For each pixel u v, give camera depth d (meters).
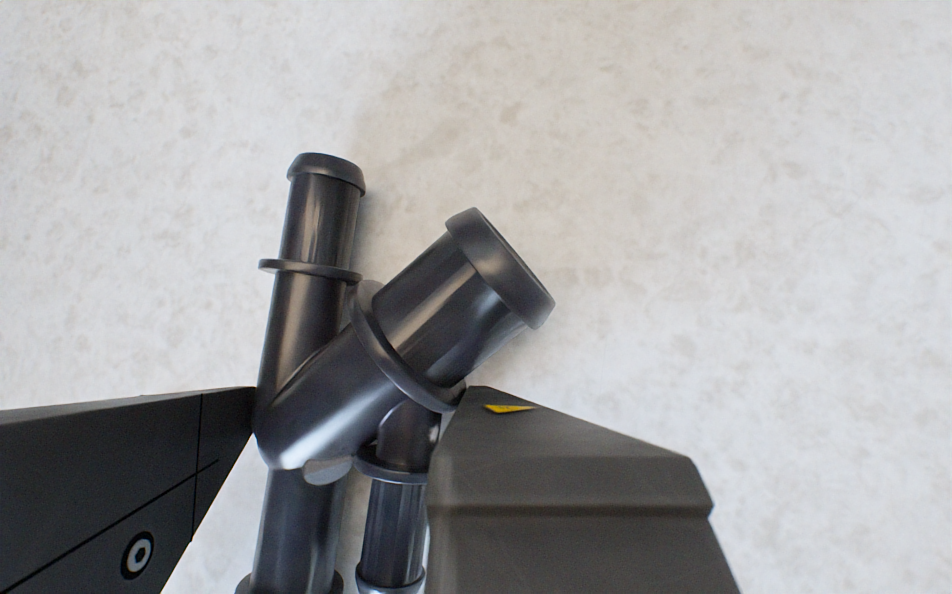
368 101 0.159
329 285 0.129
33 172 0.169
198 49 0.169
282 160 0.159
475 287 0.103
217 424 0.114
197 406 0.106
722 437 0.133
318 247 0.128
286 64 0.164
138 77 0.170
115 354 0.155
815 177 0.140
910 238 0.135
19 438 0.066
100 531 0.079
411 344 0.107
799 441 0.130
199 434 0.107
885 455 0.128
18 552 0.066
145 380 0.153
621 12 0.154
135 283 0.158
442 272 0.106
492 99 0.154
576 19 0.155
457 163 0.152
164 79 0.168
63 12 0.177
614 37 0.153
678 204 0.143
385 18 0.163
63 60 0.174
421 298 0.106
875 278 0.134
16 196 0.168
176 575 0.143
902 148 0.139
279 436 0.116
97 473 0.079
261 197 0.158
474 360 0.113
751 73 0.146
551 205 0.147
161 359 0.153
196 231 0.159
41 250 0.164
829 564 0.126
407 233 0.151
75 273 0.161
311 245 0.127
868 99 0.142
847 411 0.130
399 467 0.109
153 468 0.092
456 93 0.156
